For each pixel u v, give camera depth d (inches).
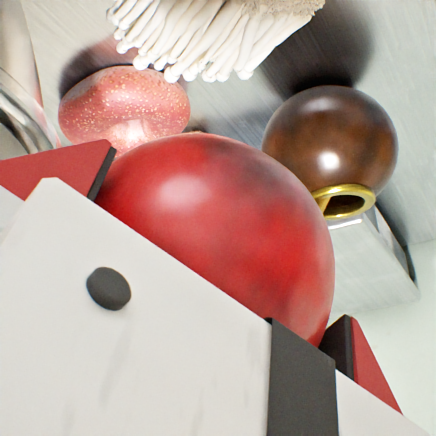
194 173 6.40
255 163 6.68
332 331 7.33
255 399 4.01
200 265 5.99
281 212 6.36
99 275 3.74
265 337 4.46
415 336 31.44
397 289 29.03
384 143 18.48
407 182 26.33
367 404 4.70
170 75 16.30
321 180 18.40
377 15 17.43
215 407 3.76
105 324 3.64
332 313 31.53
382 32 18.06
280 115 18.95
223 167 6.49
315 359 4.60
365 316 32.58
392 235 28.96
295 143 18.34
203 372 3.88
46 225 3.84
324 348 7.26
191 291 4.28
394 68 19.56
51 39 17.26
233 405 3.86
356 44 18.44
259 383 4.12
